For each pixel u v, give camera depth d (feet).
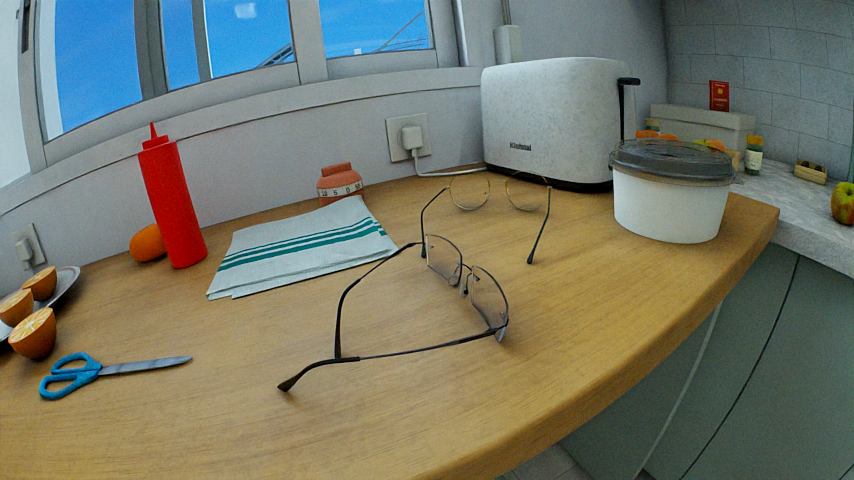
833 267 0.773
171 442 0.454
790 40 1.481
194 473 0.401
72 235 1.379
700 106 2.738
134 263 1.352
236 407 0.554
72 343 0.721
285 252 1.216
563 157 1.473
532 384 0.555
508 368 0.602
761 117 2.097
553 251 1.006
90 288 1.121
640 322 0.642
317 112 1.846
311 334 0.768
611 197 1.389
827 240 0.801
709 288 0.688
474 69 2.122
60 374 0.555
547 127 1.497
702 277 0.733
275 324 0.816
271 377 0.635
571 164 1.451
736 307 1.461
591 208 1.295
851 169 0.968
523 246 1.065
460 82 2.114
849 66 0.959
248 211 1.856
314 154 1.917
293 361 0.681
